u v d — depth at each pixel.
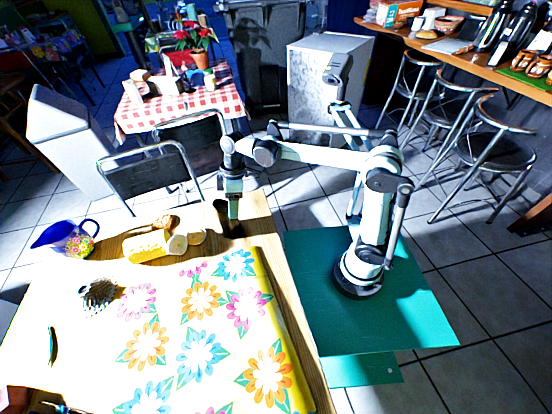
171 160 1.088
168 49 2.580
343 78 0.623
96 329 0.624
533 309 1.244
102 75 4.263
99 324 0.632
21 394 0.528
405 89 1.882
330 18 3.584
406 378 1.097
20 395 0.524
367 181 0.421
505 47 1.318
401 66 1.891
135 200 2.037
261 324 0.584
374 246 0.568
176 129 1.227
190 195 2.020
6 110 2.114
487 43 1.461
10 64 2.641
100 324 0.631
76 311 0.654
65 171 1.790
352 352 0.641
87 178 1.900
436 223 1.636
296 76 1.853
